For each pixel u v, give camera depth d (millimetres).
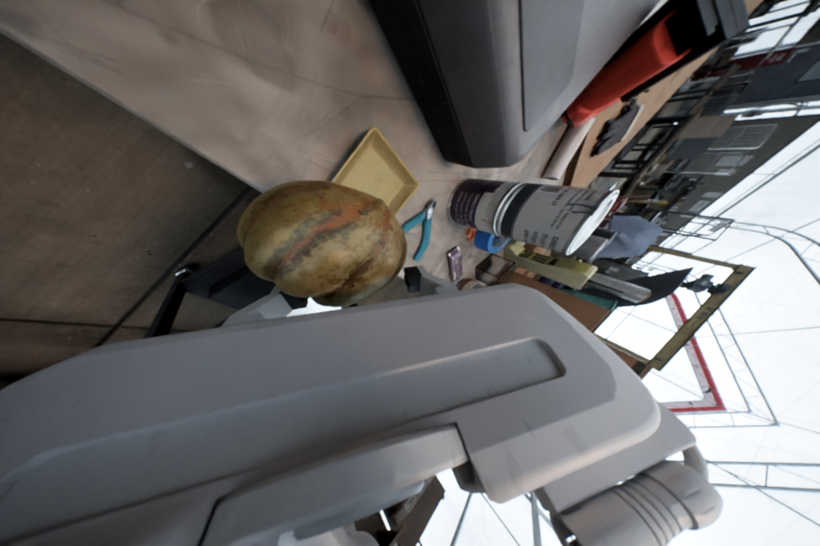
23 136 457
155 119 114
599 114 409
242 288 672
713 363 7615
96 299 674
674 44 180
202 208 705
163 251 707
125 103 105
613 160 2973
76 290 636
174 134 120
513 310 83
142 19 96
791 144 4033
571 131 393
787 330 5290
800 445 4791
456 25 117
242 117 133
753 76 3615
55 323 653
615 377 57
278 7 117
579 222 192
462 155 221
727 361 6637
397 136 203
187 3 100
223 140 134
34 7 82
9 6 79
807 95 3473
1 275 540
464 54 129
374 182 212
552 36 129
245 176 150
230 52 116
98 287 661
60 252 577
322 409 51
